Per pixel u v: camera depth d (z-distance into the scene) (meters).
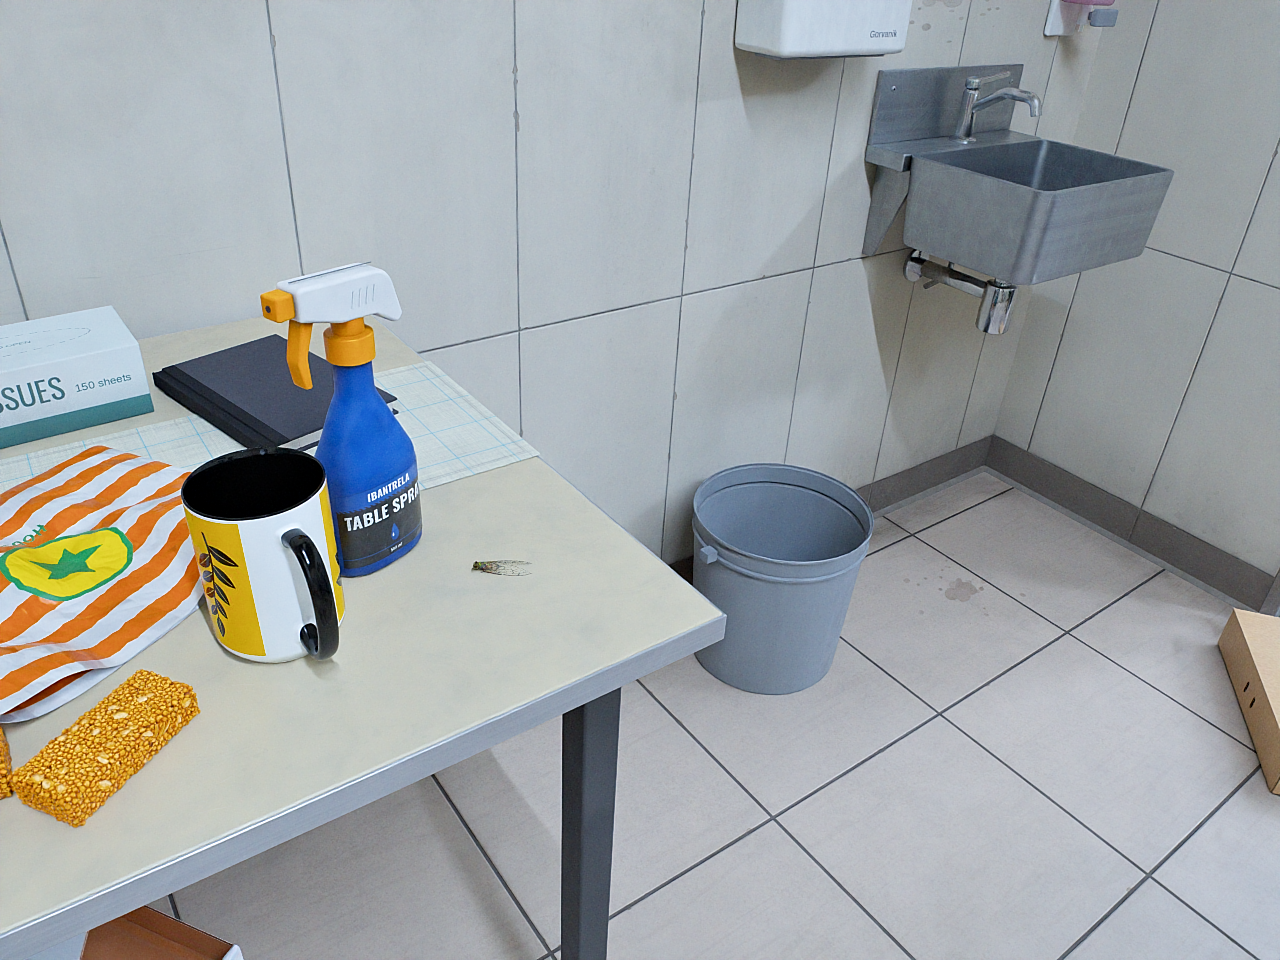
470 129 1.166
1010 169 1.698
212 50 0.958
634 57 1.254
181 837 0.489
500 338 1.336
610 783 0.777
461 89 1.135
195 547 0.563
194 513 0.542
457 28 1.097
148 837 0.488
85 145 0.929
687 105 1.340
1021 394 2.228
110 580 0.658
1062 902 1.315
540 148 1.235
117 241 0.988
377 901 1.273
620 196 1.345
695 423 1.661
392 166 1.129
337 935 1.227
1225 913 1.304
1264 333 1.746
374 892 1.285
